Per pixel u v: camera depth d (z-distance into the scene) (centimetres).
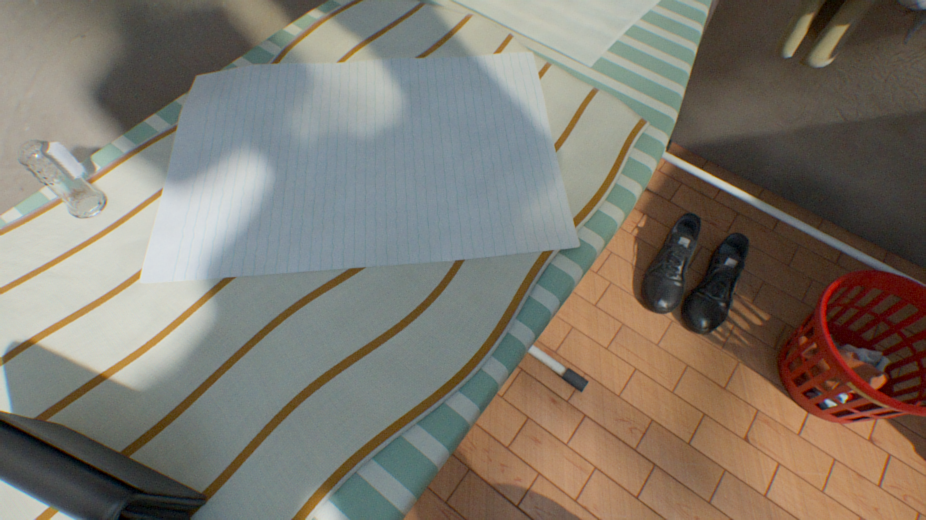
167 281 34.8
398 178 39.5
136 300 34.1
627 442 113.4
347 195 38.7
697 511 106.7
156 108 50.5
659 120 43.3
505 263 35.7
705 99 142.1
